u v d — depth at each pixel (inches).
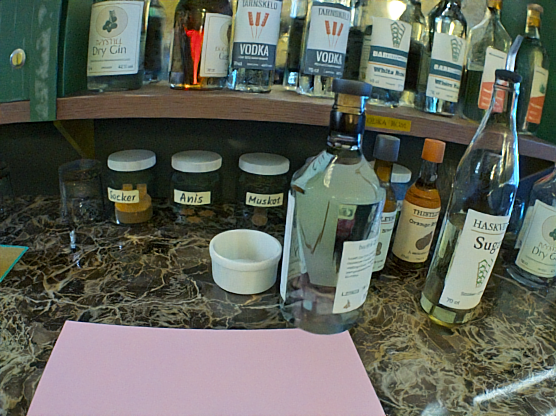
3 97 13.89
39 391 8.73
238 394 10.86
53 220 19.94
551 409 10.47
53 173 23.08
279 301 16.21
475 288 14.45
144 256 18.00
